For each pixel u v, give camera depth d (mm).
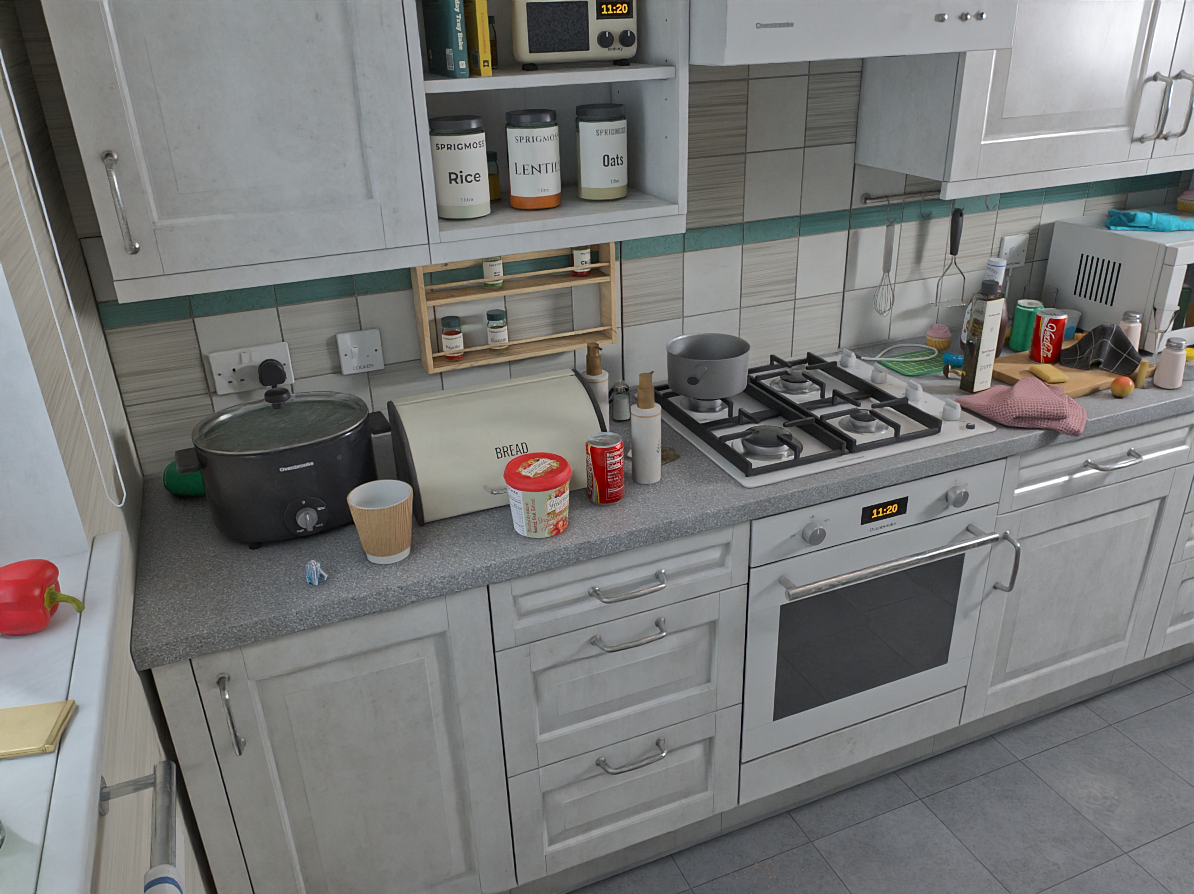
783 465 1740
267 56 1342
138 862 1103
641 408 1675
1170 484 2142
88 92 1275
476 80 1475
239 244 1424
